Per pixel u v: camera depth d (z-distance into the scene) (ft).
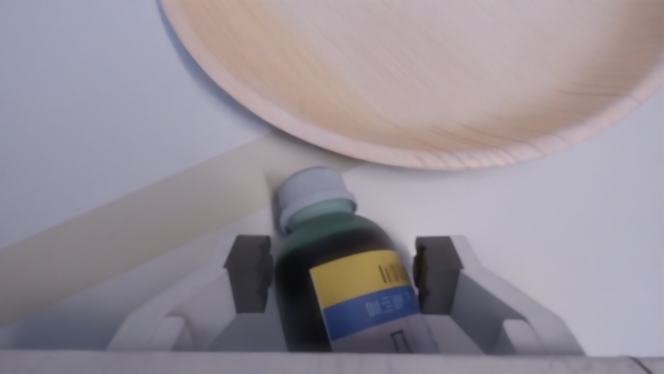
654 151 0.496
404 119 0.499
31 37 0.556
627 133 0.503
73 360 0.199
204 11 0.506
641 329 0.442
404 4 0.550
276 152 0.504
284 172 0.497
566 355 0.223
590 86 0.481
